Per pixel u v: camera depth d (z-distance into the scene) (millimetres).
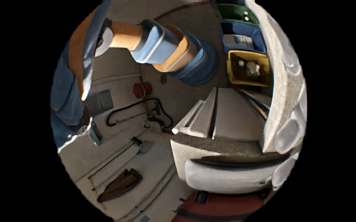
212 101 347
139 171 713
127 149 1063
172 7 507
